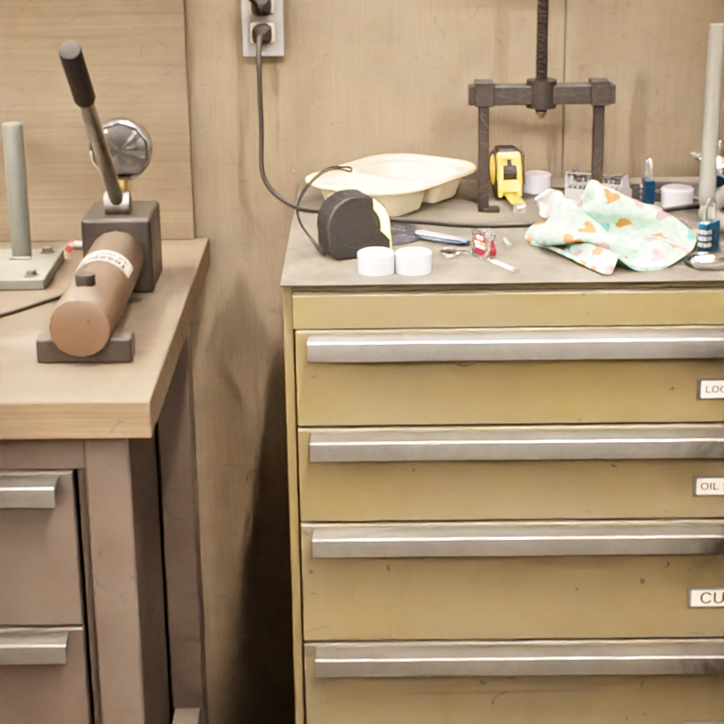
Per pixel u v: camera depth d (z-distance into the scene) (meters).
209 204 2.594
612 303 2.058
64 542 2.016
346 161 2.572
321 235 2.161
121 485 1.983
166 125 2.535
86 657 2.071
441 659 2.165
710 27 2.214
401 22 2.510
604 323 2.066
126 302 2.147
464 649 2.186
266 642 2.812
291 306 2.082
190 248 2.540
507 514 2.141
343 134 2.560
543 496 2.133
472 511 2.140
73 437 1.934
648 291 2.055
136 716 2.073
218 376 2.675
